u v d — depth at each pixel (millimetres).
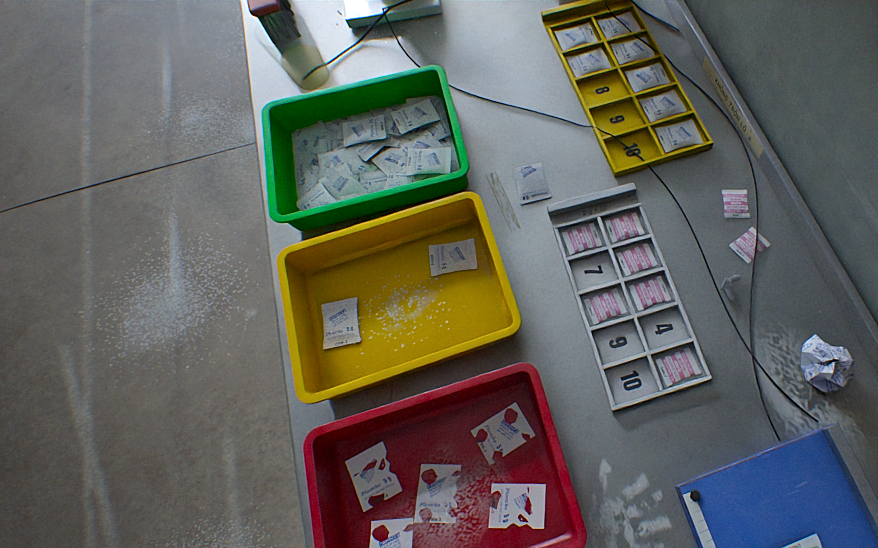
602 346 616
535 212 691
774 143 699
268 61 792
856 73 516
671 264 663
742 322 634
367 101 737
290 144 724
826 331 630
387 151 713
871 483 562
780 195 695
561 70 791
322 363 601
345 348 611
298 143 726
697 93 776
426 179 651
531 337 623
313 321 620
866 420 588
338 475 552
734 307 641
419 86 742
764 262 666
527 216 689
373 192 690
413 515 540
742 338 621
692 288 651
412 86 739
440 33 819
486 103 764
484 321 626
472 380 552
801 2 560
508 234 678
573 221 673
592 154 730
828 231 644
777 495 535
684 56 805
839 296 636
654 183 712
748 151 735
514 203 696
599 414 588
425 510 542
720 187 710
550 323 630
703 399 596
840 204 605
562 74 788
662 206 697
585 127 748
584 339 623
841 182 591
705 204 699
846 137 559
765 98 686
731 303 643
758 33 654
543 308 638
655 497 554
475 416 582
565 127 748
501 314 630
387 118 733
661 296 638
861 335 617
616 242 671
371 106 747
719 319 635
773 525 524
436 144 721
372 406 588
